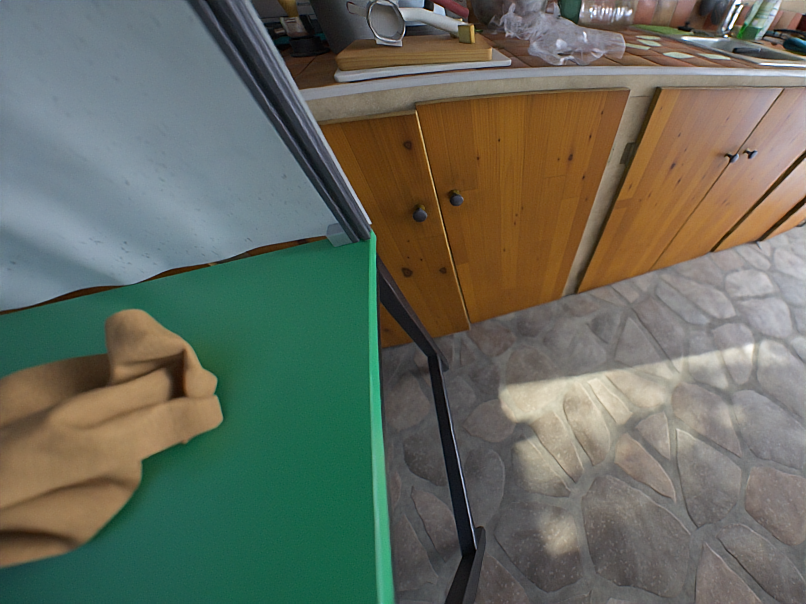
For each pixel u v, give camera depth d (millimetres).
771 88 562
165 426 201
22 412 182
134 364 218
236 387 247
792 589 600
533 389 937
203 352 268
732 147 695
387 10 384
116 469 181
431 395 913
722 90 527
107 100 200
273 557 172
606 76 451
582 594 603
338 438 225
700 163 709
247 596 159
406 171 441
